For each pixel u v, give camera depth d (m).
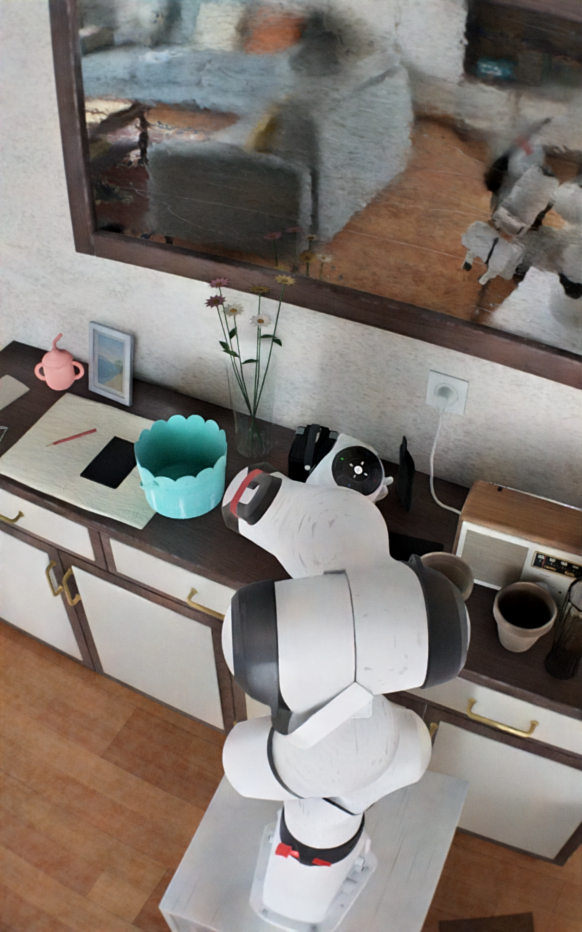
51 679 2.379
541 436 1.646
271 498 0.925
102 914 1.851
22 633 2.497
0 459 1.842
